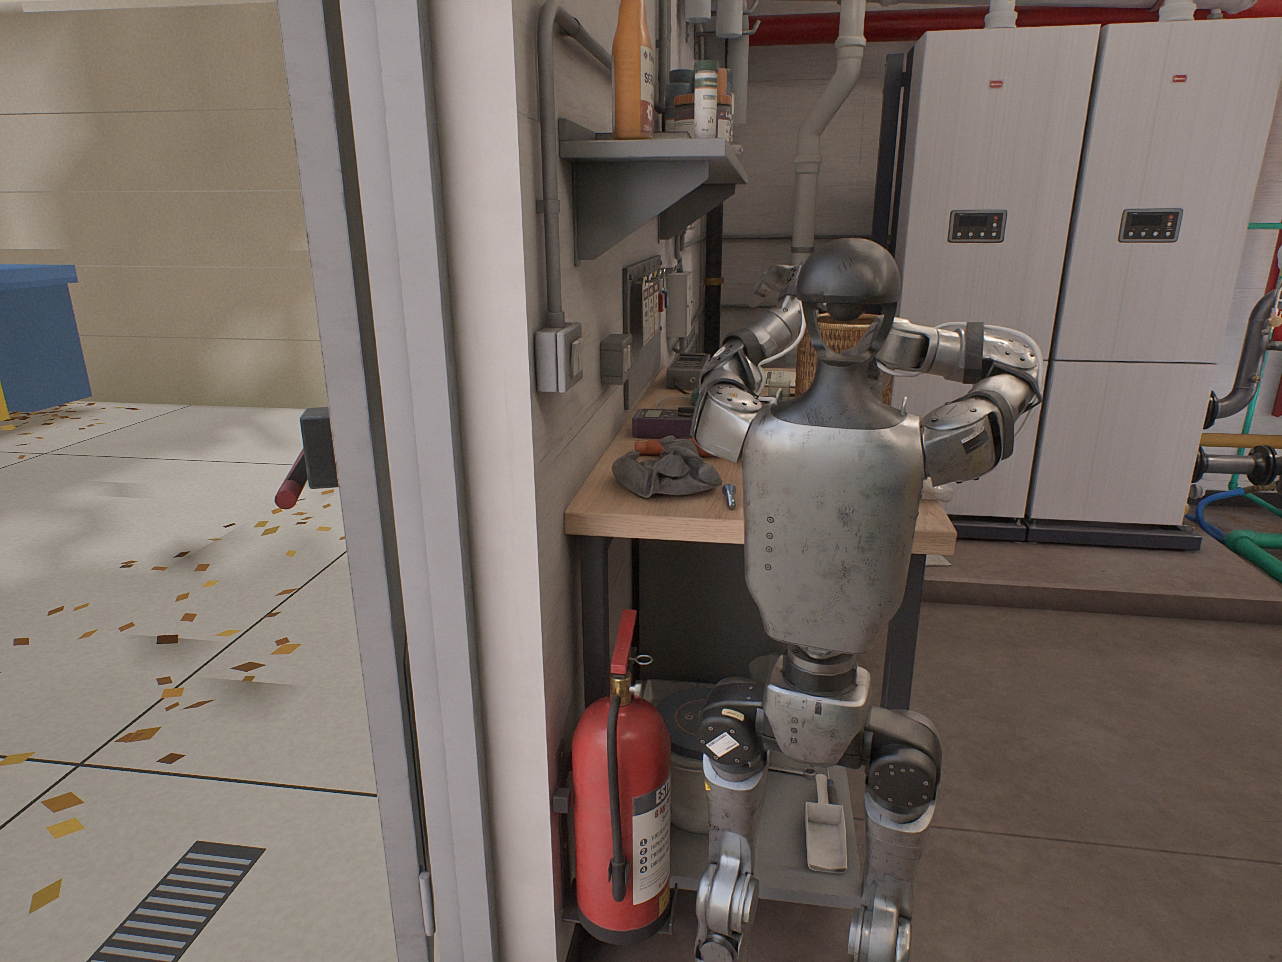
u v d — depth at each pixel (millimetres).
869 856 1126
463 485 1116
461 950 1366
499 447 1097
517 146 973
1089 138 2747
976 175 2826
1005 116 2758
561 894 1386
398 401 1075
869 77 3541
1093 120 2726
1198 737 2170
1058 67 2691
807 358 1659
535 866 1314
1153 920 1613
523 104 991
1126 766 2058
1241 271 3555
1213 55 2618
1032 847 1797
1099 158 2754
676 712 1631
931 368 1034
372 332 1244
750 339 1158
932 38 2720
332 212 1009
